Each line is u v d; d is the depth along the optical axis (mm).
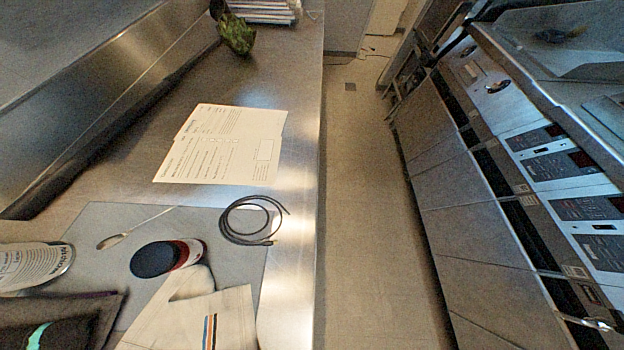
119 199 321
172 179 344
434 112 1042
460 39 934
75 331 197
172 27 620
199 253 254
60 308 208
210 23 739
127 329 227
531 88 584
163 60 575
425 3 1229
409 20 2649
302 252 282
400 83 1549
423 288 1001
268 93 498
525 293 563
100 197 322
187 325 217
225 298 242
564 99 528
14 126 304
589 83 577
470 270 745
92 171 350
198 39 660
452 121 905
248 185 343
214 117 437
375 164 1451
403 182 1367
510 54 666
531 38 772
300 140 408
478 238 724
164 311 236
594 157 447
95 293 238
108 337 224
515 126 634
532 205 557
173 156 371
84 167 350
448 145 915
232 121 432
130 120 405
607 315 408
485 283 682
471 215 762
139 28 504
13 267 208
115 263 266
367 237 1141
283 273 266
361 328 902
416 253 1098
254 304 245
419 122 1173
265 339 227
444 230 895
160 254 205
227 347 213
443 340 886
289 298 250
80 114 391
